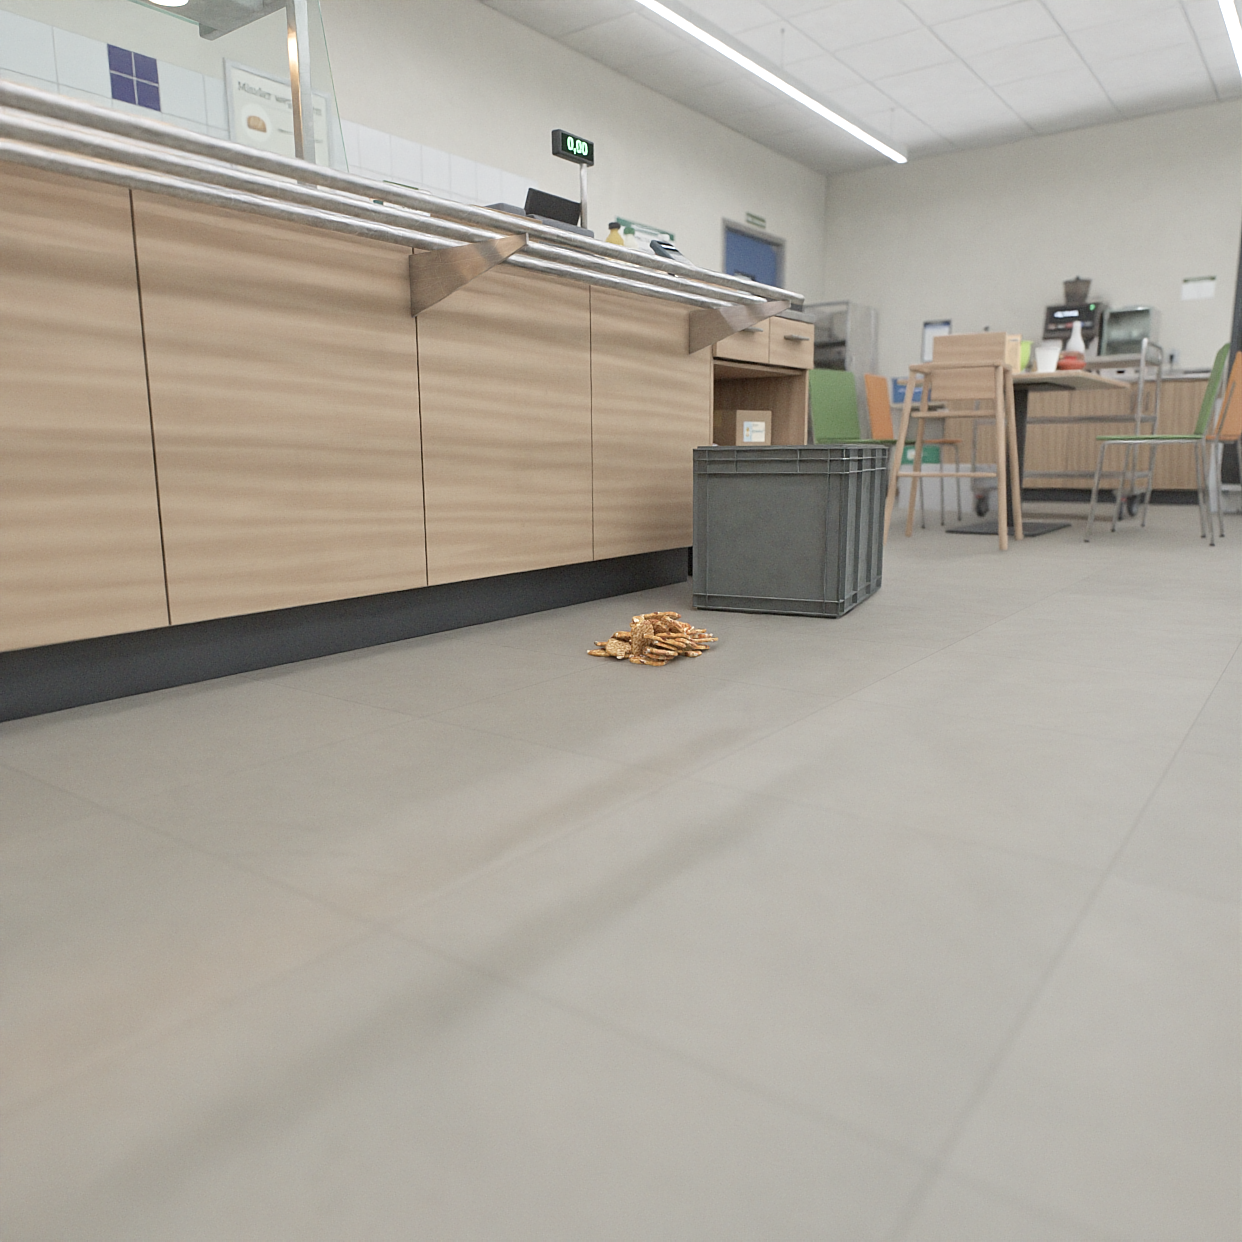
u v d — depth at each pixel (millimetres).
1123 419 5362
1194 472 6763
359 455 1986
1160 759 1319
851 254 8612
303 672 1890
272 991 770
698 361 2959
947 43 5811
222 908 911
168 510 1676
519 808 1160
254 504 1806
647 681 1791
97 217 1536
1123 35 5720
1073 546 4133
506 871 986
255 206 1658
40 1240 528
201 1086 655
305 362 1863
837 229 8654
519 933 859
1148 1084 648
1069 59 6067
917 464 4404
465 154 5254
